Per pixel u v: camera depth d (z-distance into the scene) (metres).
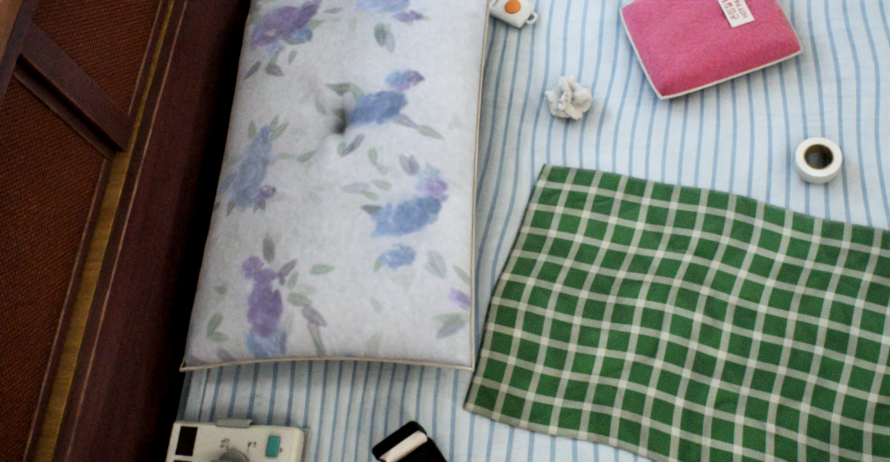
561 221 1.144
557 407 1.044
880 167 1.085
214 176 1.348
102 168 1.145
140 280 1.155
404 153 1.110
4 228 0.974
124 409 1.115
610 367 1.051
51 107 1.047
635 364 1.046
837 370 0.992
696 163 1.140
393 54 1.180
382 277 1.049
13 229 0.988
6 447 0.970
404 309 1.041
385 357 1.060
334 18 1.236
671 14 1.191
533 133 1.211
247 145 1.174
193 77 1.289
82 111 1.081
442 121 1.133
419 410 1.082
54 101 1.052
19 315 0.995
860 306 1.016
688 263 1.084
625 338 1.062
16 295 0.991
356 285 1.052
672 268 1.086
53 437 1.018
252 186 1.139
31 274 1.016
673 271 1.084
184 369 1.110
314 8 1.258
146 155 1.172
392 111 1.140
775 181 1.105
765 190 1.105
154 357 1.184
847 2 1.192
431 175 1.101
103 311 1.078
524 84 1.247
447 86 1.156
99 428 1.064
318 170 1.116
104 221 1.133
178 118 1.249
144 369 1.160
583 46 1.254
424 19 1.201
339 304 1.052
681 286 1.074
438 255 1.061
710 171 1.131
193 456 1.080
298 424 1.107
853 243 1.049
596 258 1.112
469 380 1.084
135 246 1.145
